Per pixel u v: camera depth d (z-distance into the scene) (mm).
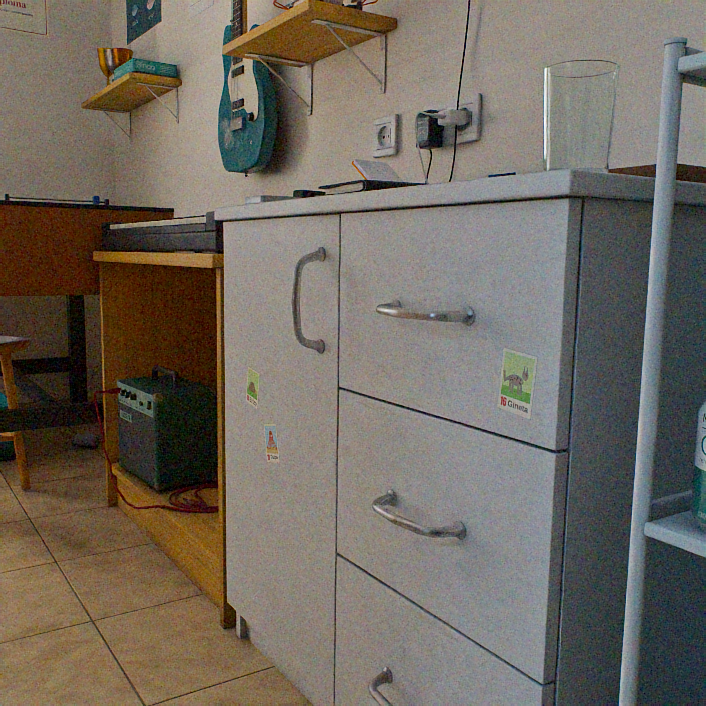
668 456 801
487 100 1331
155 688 1256
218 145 2326
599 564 760
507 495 762
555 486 710
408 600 921
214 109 2335
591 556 751
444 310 827
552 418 705
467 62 1368
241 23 1956
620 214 710
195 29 2421
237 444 1324
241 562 1343
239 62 1985
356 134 1684
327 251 1027
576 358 702
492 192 736
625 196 696
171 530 1757
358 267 965
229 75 2043
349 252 981
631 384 751
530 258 715
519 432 742
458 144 1402
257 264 1212
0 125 3001
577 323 698
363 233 950
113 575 1690
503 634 780
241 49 1709
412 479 896
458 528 822
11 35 2982
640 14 1064
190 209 2557
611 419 741
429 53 1455
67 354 3252
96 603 1555
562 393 700
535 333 716
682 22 1012
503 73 1294
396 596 940
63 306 3218
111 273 2057
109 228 1983
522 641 757
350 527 1022
